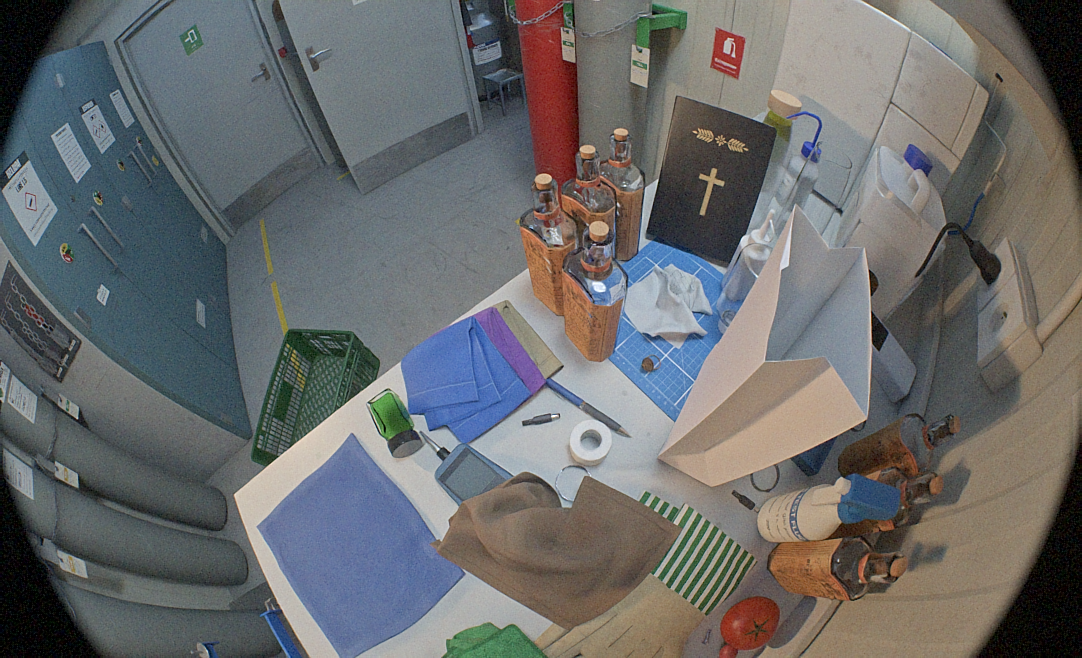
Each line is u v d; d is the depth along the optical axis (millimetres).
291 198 2329
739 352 221
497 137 2362
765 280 228
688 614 247
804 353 259
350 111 1713
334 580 299
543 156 1410
